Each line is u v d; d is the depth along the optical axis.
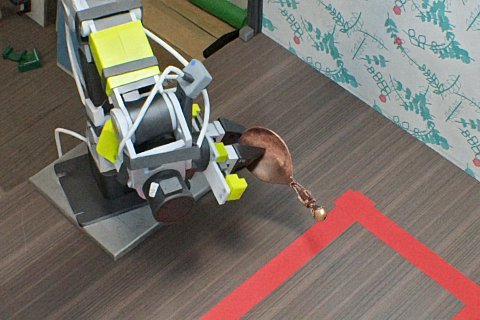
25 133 2.697
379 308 1.501
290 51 1.842
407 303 1.508
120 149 1.297
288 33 1.816
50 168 1.638
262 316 1.490
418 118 1.684
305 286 1.524
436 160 1.685
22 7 2.987
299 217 1.606
